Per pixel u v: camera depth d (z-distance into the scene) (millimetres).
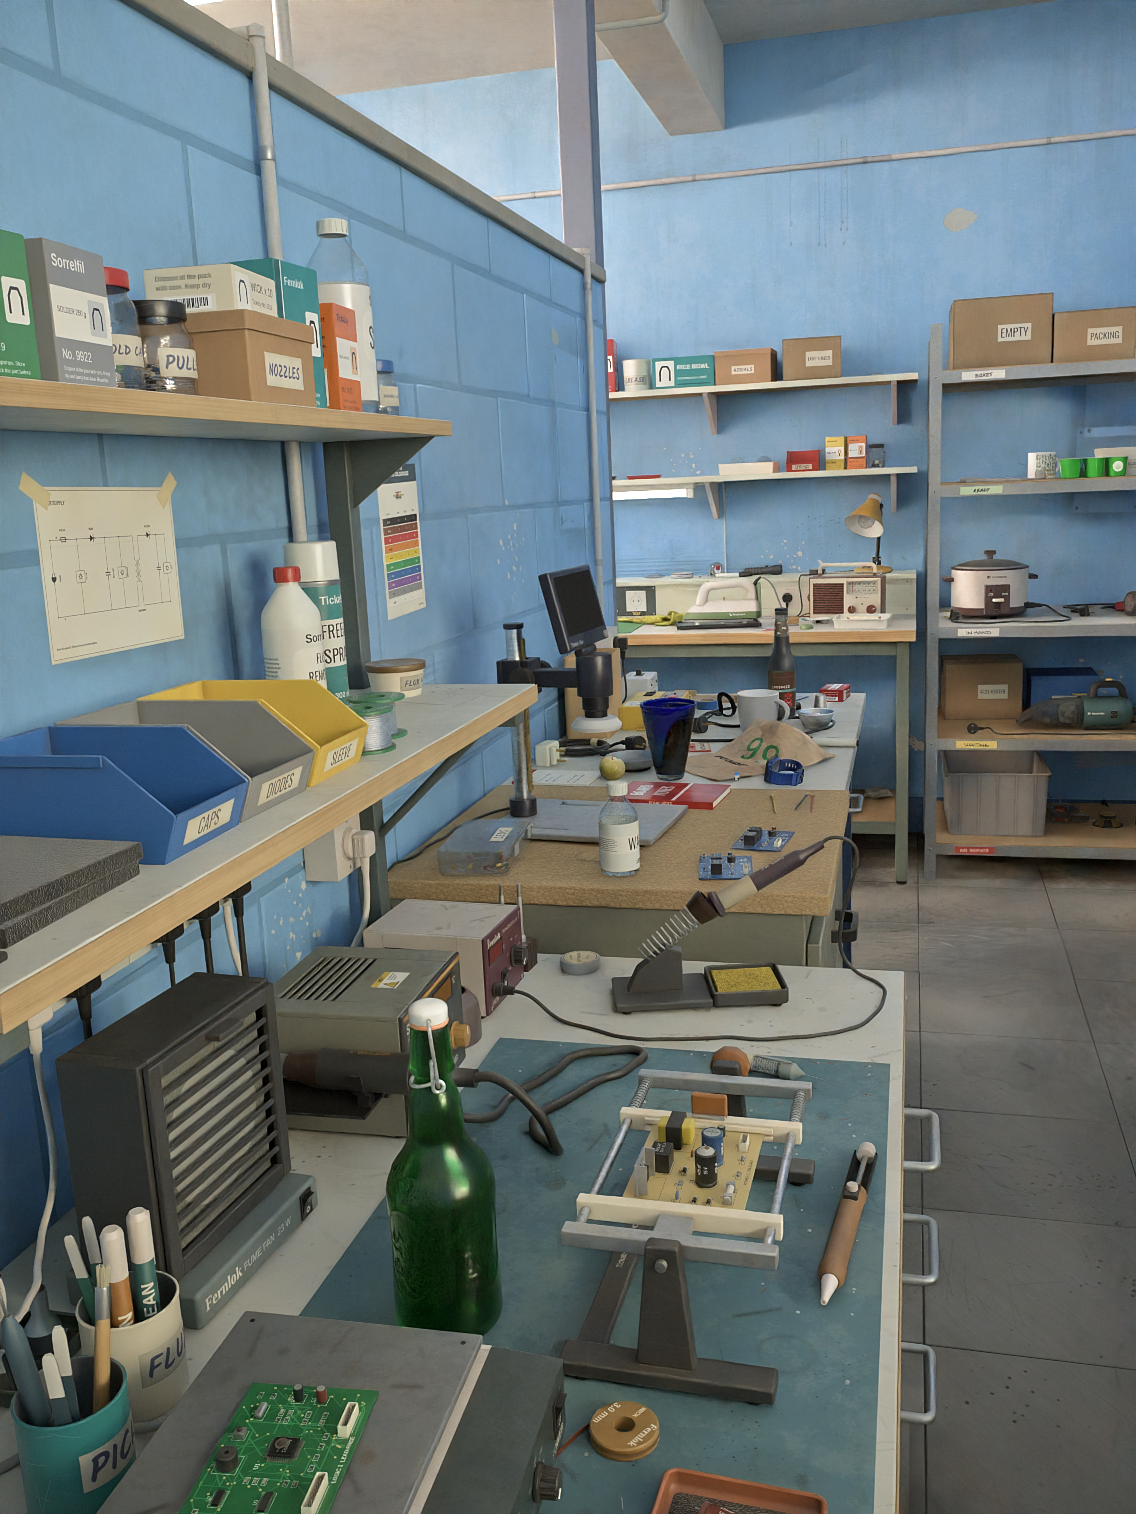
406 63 4590
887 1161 1124
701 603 4444
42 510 1082
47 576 1089
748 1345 892
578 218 3003
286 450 1486
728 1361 853
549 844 1867
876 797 4789
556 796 2151
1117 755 4714
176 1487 696
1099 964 3580
